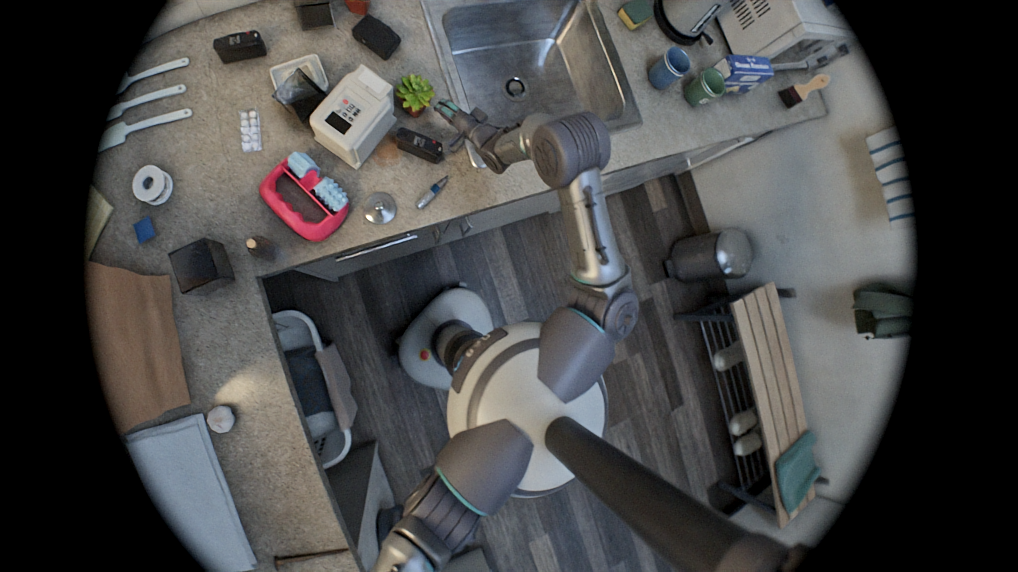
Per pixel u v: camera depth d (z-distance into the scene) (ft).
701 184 6.472
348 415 4.295
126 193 2.116
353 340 5.178
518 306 5.858
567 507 5.728
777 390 5.264
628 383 6.225
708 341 6.753
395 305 5.376
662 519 0.815
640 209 6.638
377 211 2.531
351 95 2.285
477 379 1.621
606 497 1.038
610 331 1.710
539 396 1.560
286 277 5.027
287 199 2.410
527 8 3.166
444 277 5.601
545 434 1.530
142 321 1.793
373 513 3.674
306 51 2.532
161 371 1.895
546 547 5.571
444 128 2.744
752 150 5.320
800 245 5.010
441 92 2.766
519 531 5.491
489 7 3.002
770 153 5.054
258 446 2.204
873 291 3.943
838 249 4.472
